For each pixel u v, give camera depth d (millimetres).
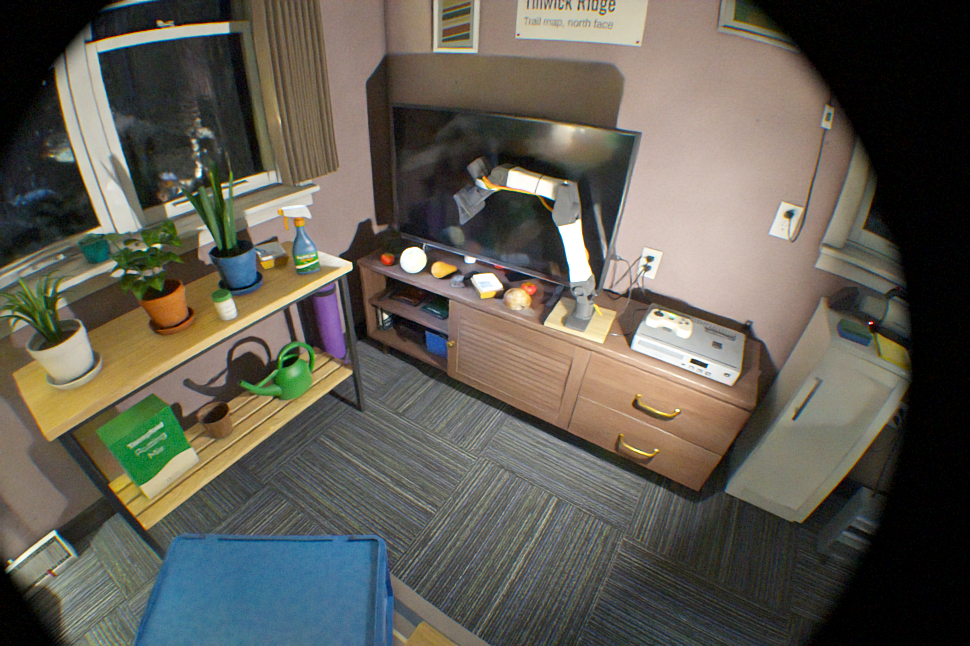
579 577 1303
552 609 1226
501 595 1265
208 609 928
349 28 1522
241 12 1271
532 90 1468
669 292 1557
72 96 959
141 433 1152
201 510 1484
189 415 1609
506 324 1535
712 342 1279
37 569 1184
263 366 1842
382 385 2033
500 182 1358
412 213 1818
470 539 1416
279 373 1544
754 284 1355
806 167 1088
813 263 1205
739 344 1272
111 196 1166
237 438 1455
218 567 1014
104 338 1093
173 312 1080
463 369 1809
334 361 1797
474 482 1598
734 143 1183
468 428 1814
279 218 1626
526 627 1186
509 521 1468
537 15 1314
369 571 1019
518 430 1806
